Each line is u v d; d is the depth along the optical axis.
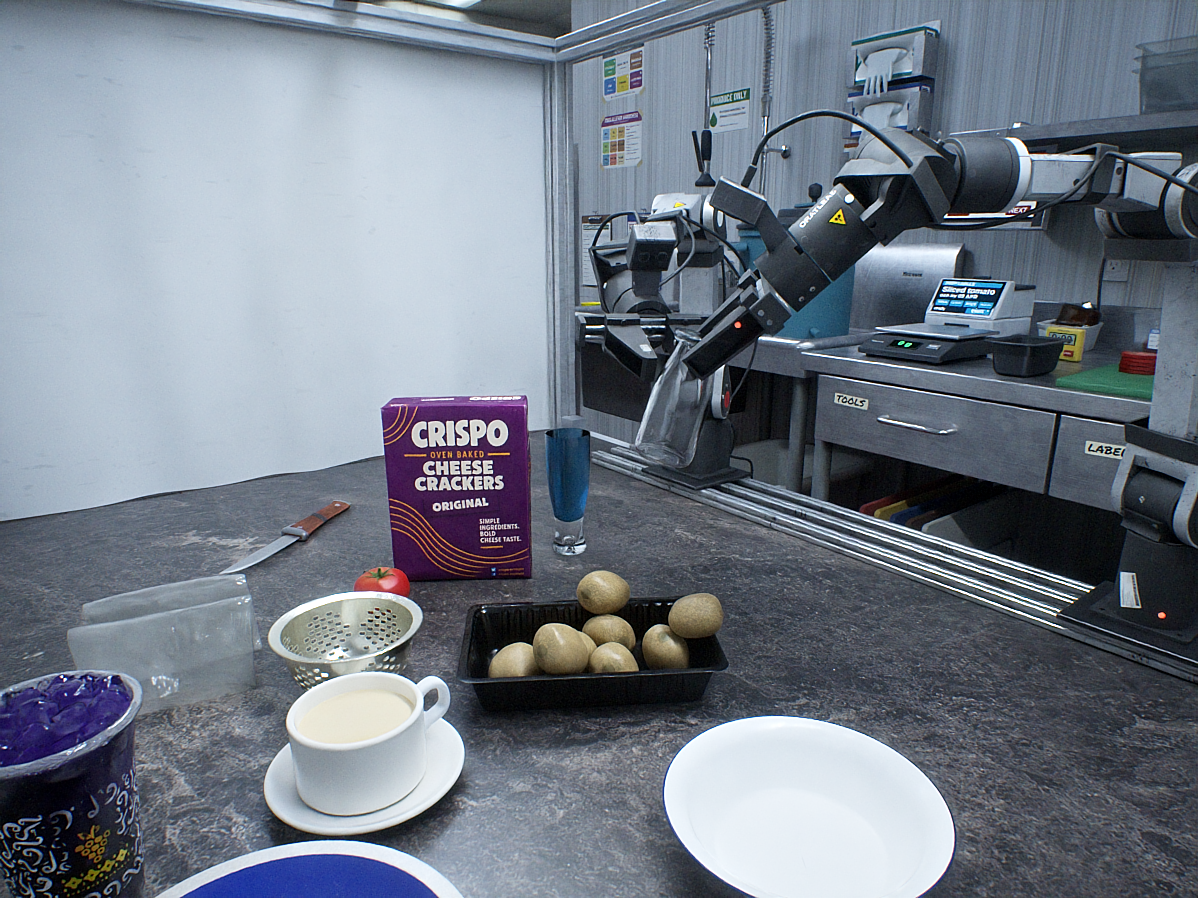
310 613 0.712
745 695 0.679
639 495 1.219
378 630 0.738
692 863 0.492
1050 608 0.798
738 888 0.421
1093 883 0.473
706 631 0.675
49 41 1.009
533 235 1.526
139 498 3.559
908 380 1.538
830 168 2.477
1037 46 1.929
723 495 1.160
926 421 1.523
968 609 0.838
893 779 0.521
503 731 0.627
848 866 0.485
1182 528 0.687
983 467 1.445
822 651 0.752
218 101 1.146
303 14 1.140
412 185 1.356
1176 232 0.612
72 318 1.091
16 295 1.042
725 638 0.777
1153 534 0.722
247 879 0.396
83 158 1.063
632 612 0.764
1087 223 1.909
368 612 0.809
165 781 0.563
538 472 1.339
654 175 3.137
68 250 1.073
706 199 1.047
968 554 0.943
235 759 0.589
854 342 1.928
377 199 1.323
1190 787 0.556
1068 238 1.950
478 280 1.481
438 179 1.383
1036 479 1.369
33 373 1.073
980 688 0.688
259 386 1.277
